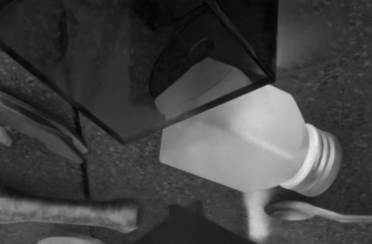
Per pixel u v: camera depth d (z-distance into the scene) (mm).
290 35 262
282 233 419
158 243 73
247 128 259
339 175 349
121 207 388
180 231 76
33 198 401
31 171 394
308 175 286
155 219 427
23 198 400
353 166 339
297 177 288
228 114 257
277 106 280
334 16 250
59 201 398
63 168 385
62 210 394
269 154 264
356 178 349
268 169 275
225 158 269
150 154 357
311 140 287
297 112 287
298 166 280
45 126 331
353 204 374
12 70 309
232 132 253
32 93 323
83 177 396
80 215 392
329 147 292
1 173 402
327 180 290
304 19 254
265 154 265
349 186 357
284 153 264
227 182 288
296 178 289
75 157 346
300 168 284
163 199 401
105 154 364
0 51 297
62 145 337
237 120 258
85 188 409
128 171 377
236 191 379
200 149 264
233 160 270
